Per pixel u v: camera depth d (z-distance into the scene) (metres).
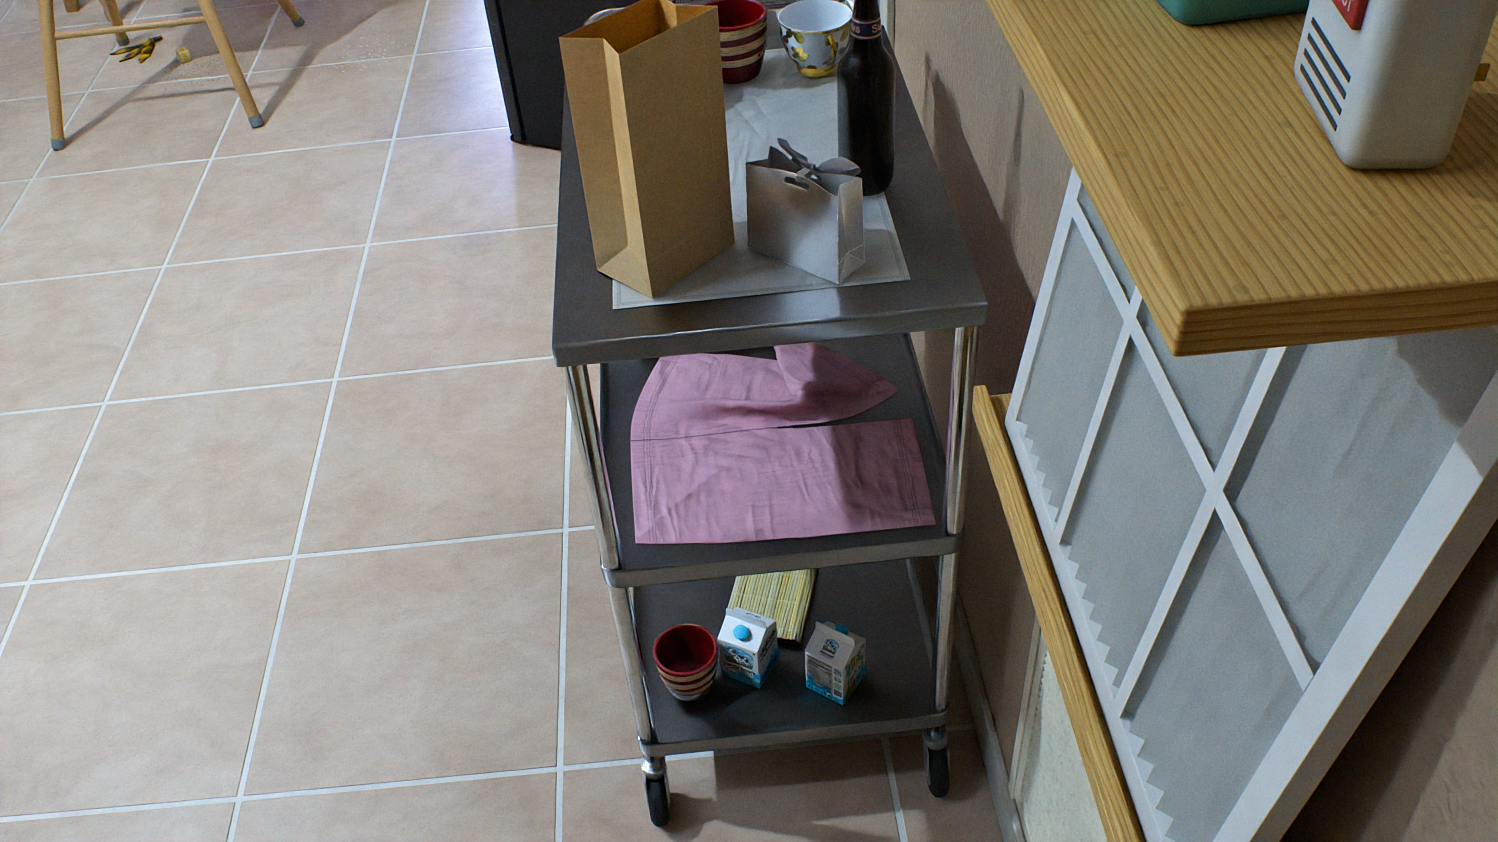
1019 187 1.330
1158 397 0.837
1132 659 0.872
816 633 1.696
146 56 3.697
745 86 1.558
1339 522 0.625
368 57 3.592
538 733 1.892
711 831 1.755
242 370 2.577
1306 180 0.416
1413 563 0.560
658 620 1.852
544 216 2.920
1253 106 0.453
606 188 1.213
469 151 3.161
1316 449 0.646
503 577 2.123
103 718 1.958
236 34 3.775
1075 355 0.994
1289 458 0.677
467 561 2.154
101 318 2.745
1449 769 0.609
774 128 1.478
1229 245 0.392
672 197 1.208
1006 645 1.629
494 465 2.323
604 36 1.150
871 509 1.504
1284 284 0.376
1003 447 1.120
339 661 2.014
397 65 3.541
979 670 1.823
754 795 1.793
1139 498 0.872
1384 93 0.395
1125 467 0.905
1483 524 0.533
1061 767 1.351
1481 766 0.581
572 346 1.210
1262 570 0.696
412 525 2.224
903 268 1.262
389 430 2.412
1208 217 0.404
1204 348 0.382
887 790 1.785
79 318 2.751
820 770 1.815
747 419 1.633
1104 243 0.925
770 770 1.821
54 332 2.719
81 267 2.900
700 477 1.561
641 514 1.522
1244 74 0.470
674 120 1.164
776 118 1.495
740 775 1.818
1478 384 0.531
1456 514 0.531
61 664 2.042
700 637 1.746
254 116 3.313
